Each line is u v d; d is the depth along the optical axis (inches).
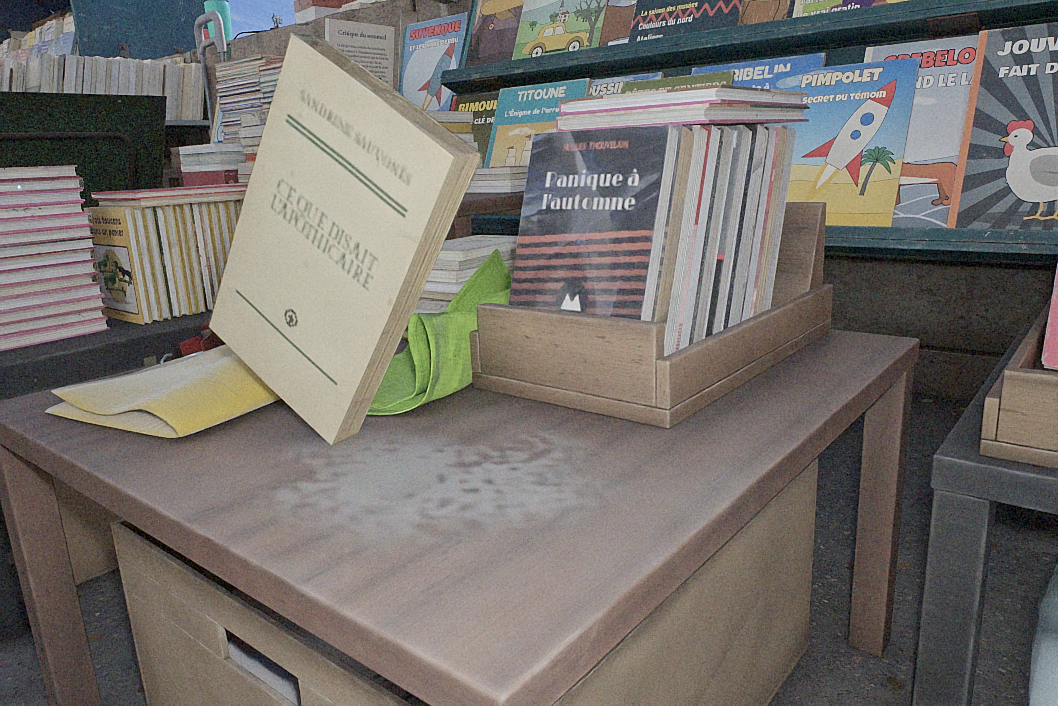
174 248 35.43
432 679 9.81
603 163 19.73
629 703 16.74
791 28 44.63
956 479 19.95
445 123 49.32
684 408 17.92
